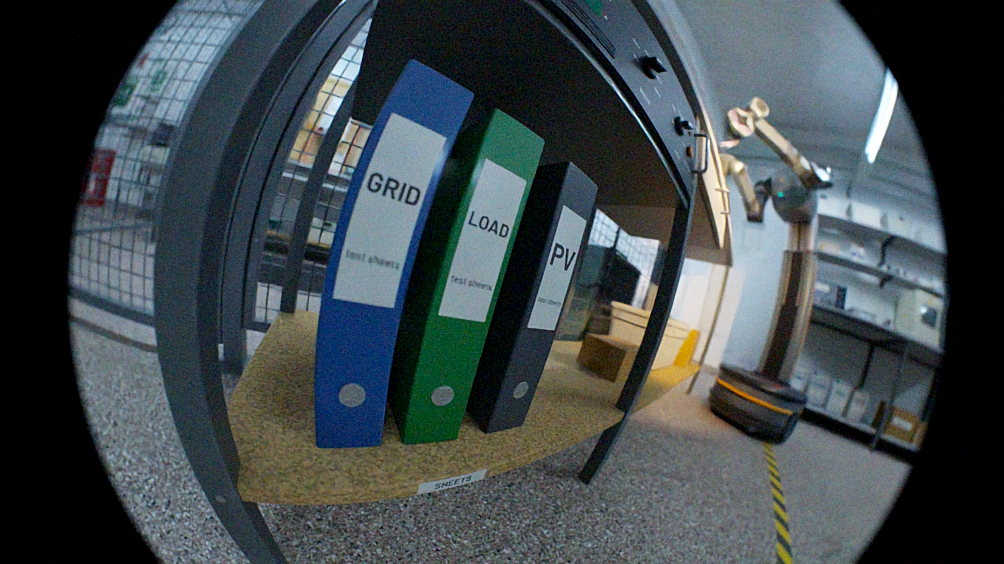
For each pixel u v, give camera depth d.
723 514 0.293
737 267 2.034
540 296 0.252
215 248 0.068
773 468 0.434
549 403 0.380
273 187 0.341
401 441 0.201
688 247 1.201
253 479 0.084
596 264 1.261
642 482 0.433
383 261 0.156
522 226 0.272
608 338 0.674
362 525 0.207
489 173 0.186
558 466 0.466
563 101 0.234
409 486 0.156
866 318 0.587
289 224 1.866
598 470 0.417
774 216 1.690
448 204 0.201
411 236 0.164
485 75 0.218
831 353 1.050
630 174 0.347
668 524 0.295
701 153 0.392
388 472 0.158
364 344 0.160
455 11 0.128
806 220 0.726
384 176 0.141
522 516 0.311
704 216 0.558
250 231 0.325
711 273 2.172
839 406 0.683
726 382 0.919
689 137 0.321
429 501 0.296
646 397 0.507
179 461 0.093
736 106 1.628
